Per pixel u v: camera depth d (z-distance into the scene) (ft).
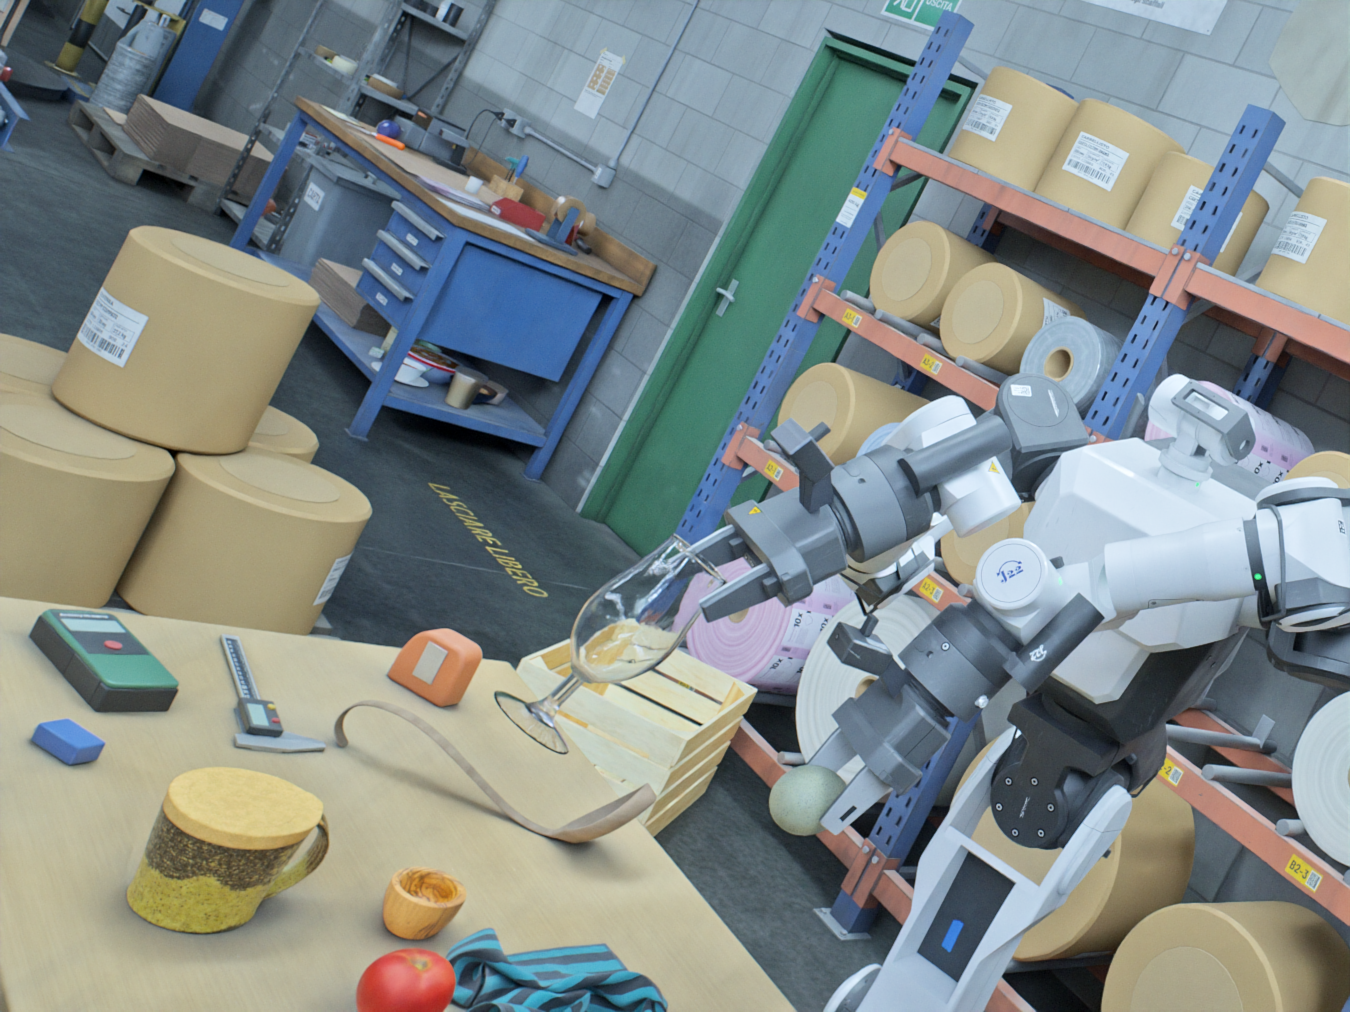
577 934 4.105
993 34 15.178
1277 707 10.885
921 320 12.401
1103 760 5.161
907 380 13.885
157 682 4.120
